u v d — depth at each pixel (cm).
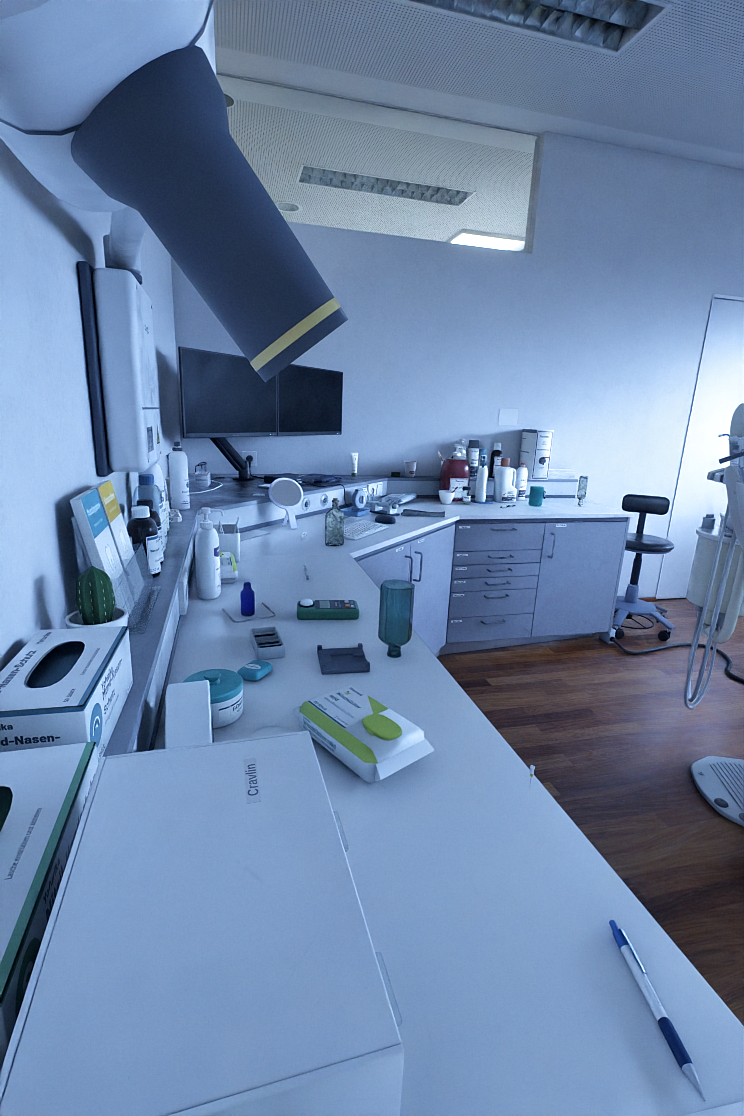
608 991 45.7
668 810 180.4
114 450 102.5
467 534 271.0
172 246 28.1
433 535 246.7
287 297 28.4
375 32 219.6
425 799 67.7
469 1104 37.8
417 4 203.3
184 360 197.9
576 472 349.7
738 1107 38.2
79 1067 22.0
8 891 32.5
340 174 358.9
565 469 340.2
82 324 95.8
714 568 212.1
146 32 21.9
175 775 39.6
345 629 119.6
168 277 246.5
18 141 25.8
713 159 312.5
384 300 291.2
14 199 66.0
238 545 166.7
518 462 337.2
